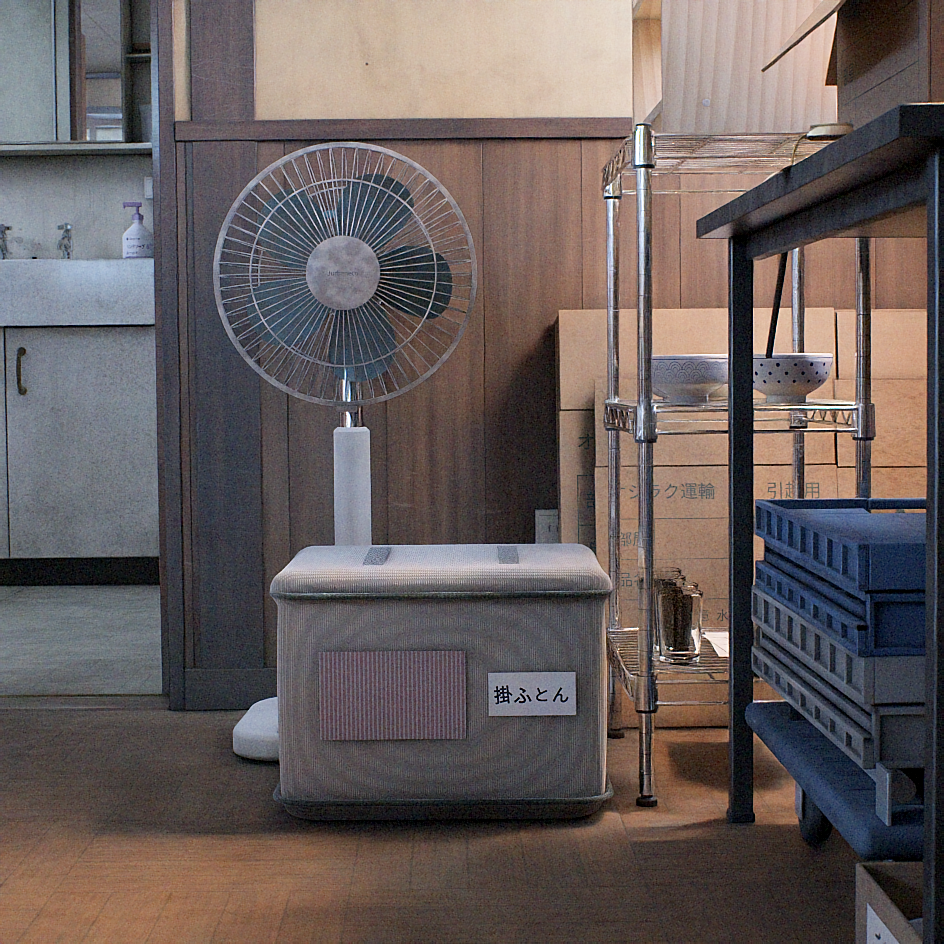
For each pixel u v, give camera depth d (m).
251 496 3.031
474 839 2.204
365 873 2.060
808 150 2.528
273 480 3.036
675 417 2.912
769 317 2.951
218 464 3.028
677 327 2.947
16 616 4.230
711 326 2.948
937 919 1.325
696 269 3.026
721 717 2.862
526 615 2.253
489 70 3.004
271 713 2.782
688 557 2.889
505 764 2.260
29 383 4.758
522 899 1.953
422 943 1.807
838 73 2.179
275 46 2.997
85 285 4.724
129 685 3.297
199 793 2.454
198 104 2.995
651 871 2.056
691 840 2.188
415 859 2.116
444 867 2.081
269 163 3.007
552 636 2.254
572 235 3.020
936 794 1.320
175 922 1.881
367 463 2.813
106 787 2.493
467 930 1.847
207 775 2.563
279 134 2.997
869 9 2.027
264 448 3.033
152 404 4.765
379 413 3.032
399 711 2.248
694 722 2.861
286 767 2.273
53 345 4.753
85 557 4.805
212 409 3.023
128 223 5.184
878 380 2.925
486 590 2.247
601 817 2.305
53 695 3.187
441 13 2.997
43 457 4.769
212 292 3.012
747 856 2.113
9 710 3.053
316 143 3.006
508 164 3.013
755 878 2.022
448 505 3.042
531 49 3.003
